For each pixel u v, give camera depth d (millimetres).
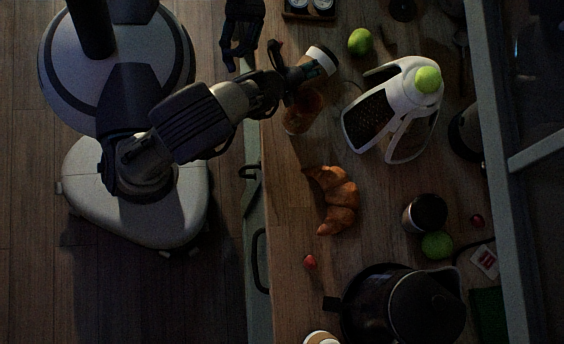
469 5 757
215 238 2157
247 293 1983
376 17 1391
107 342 2051
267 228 1272
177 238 1887
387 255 1286
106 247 2111
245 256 2006
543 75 742
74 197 1876
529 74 740
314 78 1290
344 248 1279
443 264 1295
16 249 2079
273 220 1275
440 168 1336
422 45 1390
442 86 1156
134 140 990
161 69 1105
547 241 701
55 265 2082
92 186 1885
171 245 1903
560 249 701
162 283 2107
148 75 1088
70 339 2040
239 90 933
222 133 864
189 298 2107
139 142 964
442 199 1208
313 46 1305
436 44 1394
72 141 2171
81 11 916
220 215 2175
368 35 1330
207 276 2128
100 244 2111
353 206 1254
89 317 2060
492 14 726
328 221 1257
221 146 2224
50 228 2104
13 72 2197
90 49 1038
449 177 1334
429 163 1336
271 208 1279
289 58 1349
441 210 1206
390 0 1403
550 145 609
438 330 1041
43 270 2074
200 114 856
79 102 1088
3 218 2094
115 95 1068
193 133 853
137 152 962
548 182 715
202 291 2116
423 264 1290
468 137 1278
